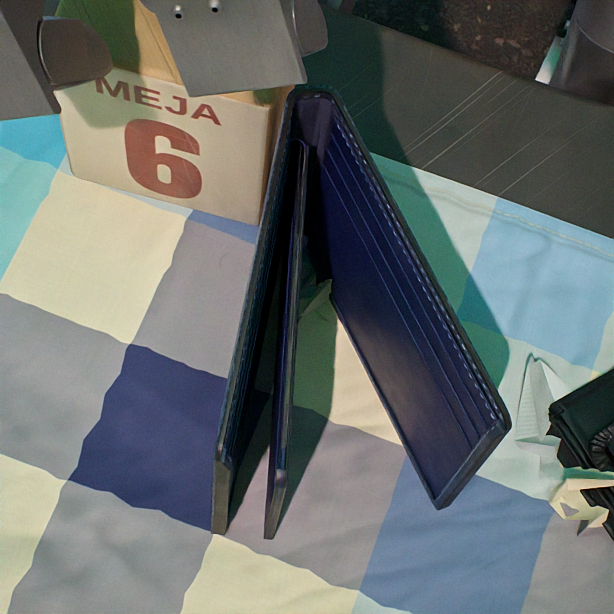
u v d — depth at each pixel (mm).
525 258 423
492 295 417
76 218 417
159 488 386
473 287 418
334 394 401
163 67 349
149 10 325
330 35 451
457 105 444
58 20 291
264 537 376
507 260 422
